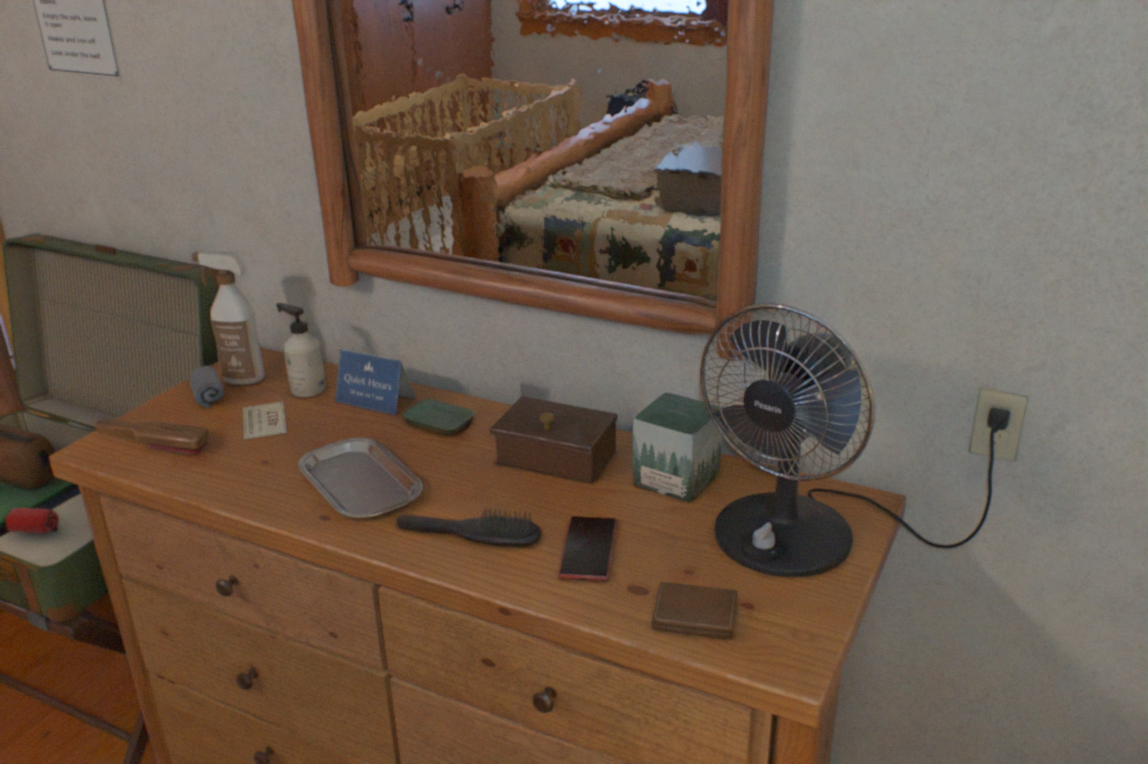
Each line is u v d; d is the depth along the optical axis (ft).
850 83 4.971
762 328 4.792
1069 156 4.670
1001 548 5.620
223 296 6.742
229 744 6.774
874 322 5.415
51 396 8.609
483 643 5.208
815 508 5.434
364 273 6.872
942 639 6.027
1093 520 5.321
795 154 5.235
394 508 5.572
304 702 6.165
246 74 6.625
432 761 5.826
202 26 6.625
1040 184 4.774
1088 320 4.926
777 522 5.247
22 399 8.423
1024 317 5.056
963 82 4.743
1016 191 4.834
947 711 6.220
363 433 6.393
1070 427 5.177
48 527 7.184
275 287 7.303
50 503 7.831
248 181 7.001
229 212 7.203
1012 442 5.327
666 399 5.810
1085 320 4.933
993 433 5.102
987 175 4.863
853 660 6.378
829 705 6.148
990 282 5.061
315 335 7.321
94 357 8.227
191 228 7.441
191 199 7.319
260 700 6.377
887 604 6.098
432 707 5.618
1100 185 4.662
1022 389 5.208
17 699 8.441
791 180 5.301
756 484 5.799
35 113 7.689
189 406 6.749
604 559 5.169
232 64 6.643
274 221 7.045
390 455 6.047
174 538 6.068
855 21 4.844
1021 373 5.177
